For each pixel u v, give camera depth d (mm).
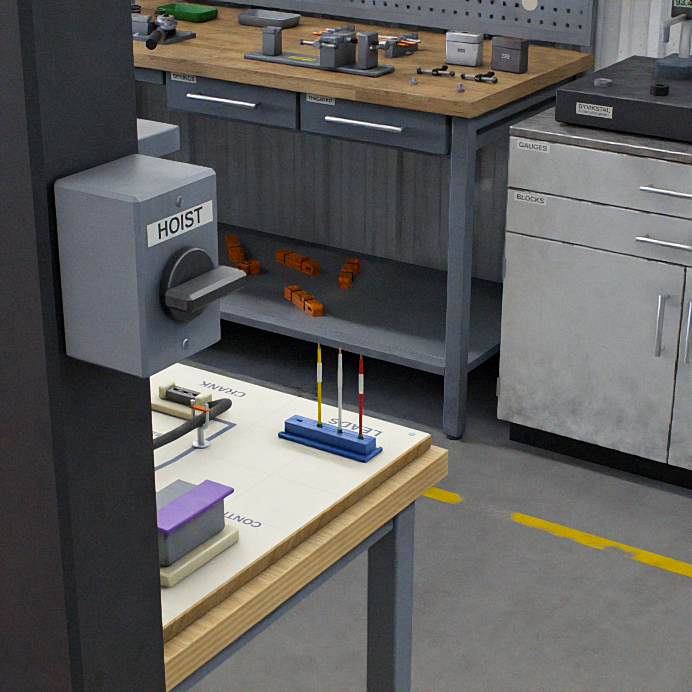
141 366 948
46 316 970
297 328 4086
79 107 948
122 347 952
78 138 953
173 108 4090
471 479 3708
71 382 998
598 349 3607
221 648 1545
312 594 3221
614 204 3460
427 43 4141
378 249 4680
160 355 957
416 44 3967
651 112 3415
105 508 1057
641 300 3501
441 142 3633
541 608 3172
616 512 3556
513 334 3726
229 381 2035
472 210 3689
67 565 1041
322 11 4437
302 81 3758
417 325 4107
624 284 3512
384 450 1845
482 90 3622
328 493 1742
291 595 1642
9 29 903
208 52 4023
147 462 1087
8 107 925
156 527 1113
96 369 1017
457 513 3550
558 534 3458
